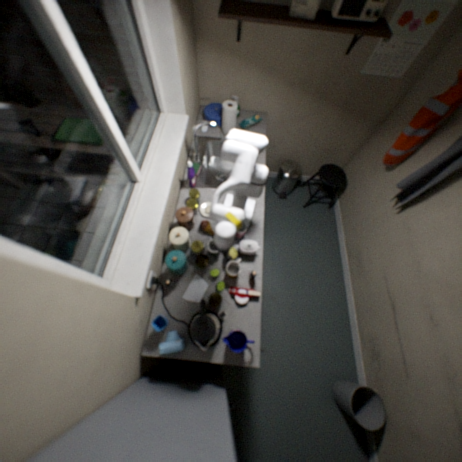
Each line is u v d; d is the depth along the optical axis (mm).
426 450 1218
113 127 848
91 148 1728
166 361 1588
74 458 458
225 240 797
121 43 1550
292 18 1214
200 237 1360
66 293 511
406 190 1510
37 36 1563
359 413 1663
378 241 1787
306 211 2537
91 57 1656
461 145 1102
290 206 2555
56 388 513
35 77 1848
